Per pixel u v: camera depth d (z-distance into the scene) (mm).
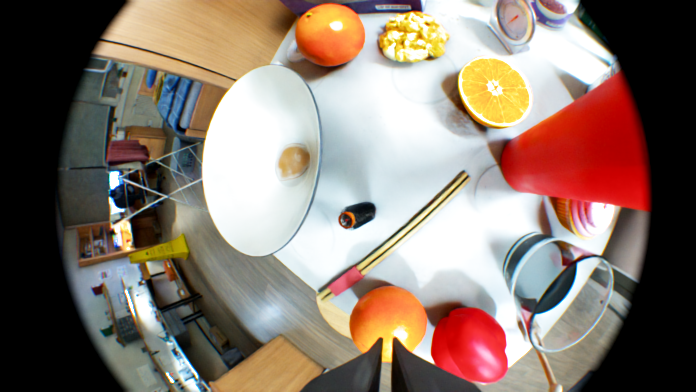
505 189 153
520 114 116
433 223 185
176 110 879
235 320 1708
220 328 1976
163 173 2482
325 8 134
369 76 198
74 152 921
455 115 167
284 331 1359
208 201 203
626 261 61
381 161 202
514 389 629
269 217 210
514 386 634
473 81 130
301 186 225
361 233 216
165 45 128
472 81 130
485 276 165
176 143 1633
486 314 138
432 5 155
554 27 88
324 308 605
